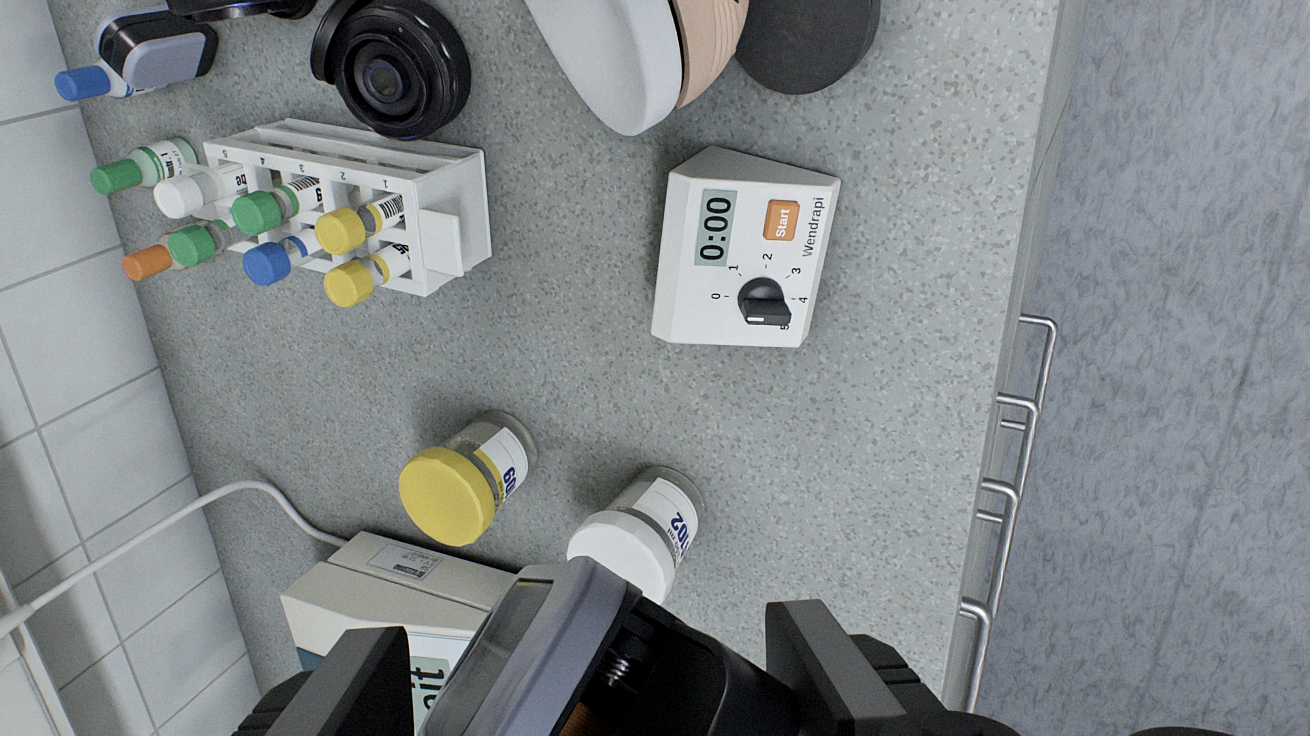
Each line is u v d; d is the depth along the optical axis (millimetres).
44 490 661
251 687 881
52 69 614
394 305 585
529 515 615
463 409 599
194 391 723
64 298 649
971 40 375
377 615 602
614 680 110
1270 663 1392
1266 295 1182
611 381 534
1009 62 373
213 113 582
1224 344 1229
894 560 502
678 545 507
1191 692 1471
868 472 485
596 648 94
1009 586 1532
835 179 417
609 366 530
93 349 675
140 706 770
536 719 91
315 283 609
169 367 724
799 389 481
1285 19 1054
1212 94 1115
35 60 603
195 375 713
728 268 423
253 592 818
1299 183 1115
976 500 483
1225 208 1161
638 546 481
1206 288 1209
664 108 354
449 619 594
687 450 532
